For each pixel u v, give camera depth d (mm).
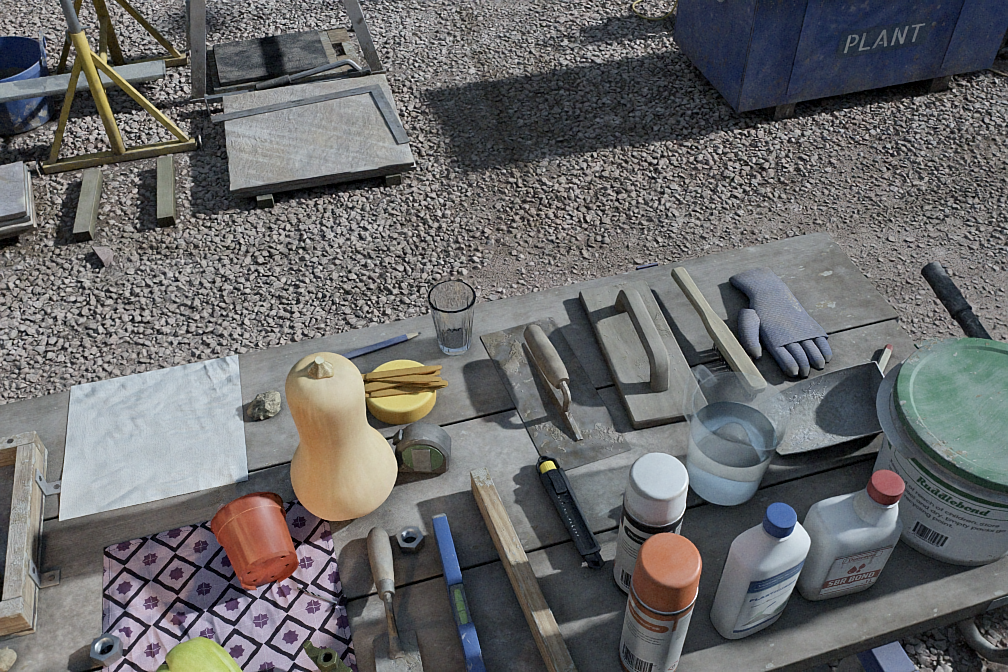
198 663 956
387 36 3729
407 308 2593
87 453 1237
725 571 983
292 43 3607
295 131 3085
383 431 1264
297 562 1084
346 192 2981
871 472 1211
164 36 3736
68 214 2905
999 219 2863
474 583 1098
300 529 1151
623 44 3687
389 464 1138
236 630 1055
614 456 1232
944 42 3237
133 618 1066
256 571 1061
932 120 3266
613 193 2967
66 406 1298
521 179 3034
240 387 1321
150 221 2876
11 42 3272
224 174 3051
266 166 2940
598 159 3110
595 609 1073
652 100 3378
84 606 1078
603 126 3260
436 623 1061
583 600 1081
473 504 1178
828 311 1430
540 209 2913
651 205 2923
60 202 2949
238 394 1311
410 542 1138
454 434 1259
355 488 1099
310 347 1379
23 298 2617
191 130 3239
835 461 1224
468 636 1005
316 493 1099
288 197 2960
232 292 2645
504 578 1102
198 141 3187
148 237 2818
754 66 3060
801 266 1507
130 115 3312
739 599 980
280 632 1053
